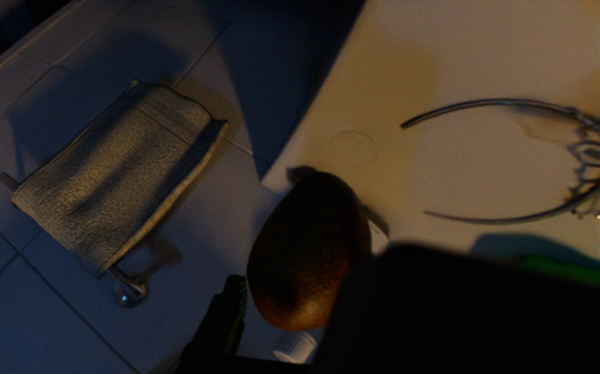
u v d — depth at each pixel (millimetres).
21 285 443
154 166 344
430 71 79
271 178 315
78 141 413
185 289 342
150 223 315
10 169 555
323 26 383
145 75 525
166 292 351
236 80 433
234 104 417
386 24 89
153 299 355
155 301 353
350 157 184
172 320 332
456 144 83
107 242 326
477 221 84
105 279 395
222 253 338
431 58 75
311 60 373
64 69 628
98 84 564
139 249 393
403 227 157
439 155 98
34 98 621
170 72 503
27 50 729
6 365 394
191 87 469
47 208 383
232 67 447
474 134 69
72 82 597
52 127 560
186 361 93
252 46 446
